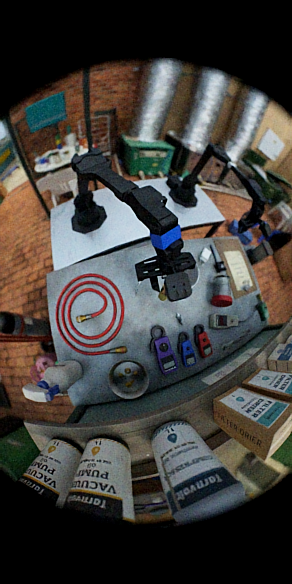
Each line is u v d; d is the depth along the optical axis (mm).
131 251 591
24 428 608
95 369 457
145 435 175
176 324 538
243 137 1214
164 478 67
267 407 105
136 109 976
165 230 246
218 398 199
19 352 1074
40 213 1556
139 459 153
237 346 545
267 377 176
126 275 562
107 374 459
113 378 454
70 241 612
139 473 120
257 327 584
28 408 889
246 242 1795
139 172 1823
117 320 515
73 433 155
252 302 615
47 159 842
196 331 517
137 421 182
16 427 580
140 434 174
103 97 695
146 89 543
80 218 579
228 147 1682
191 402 201
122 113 1182
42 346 1040
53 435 142
